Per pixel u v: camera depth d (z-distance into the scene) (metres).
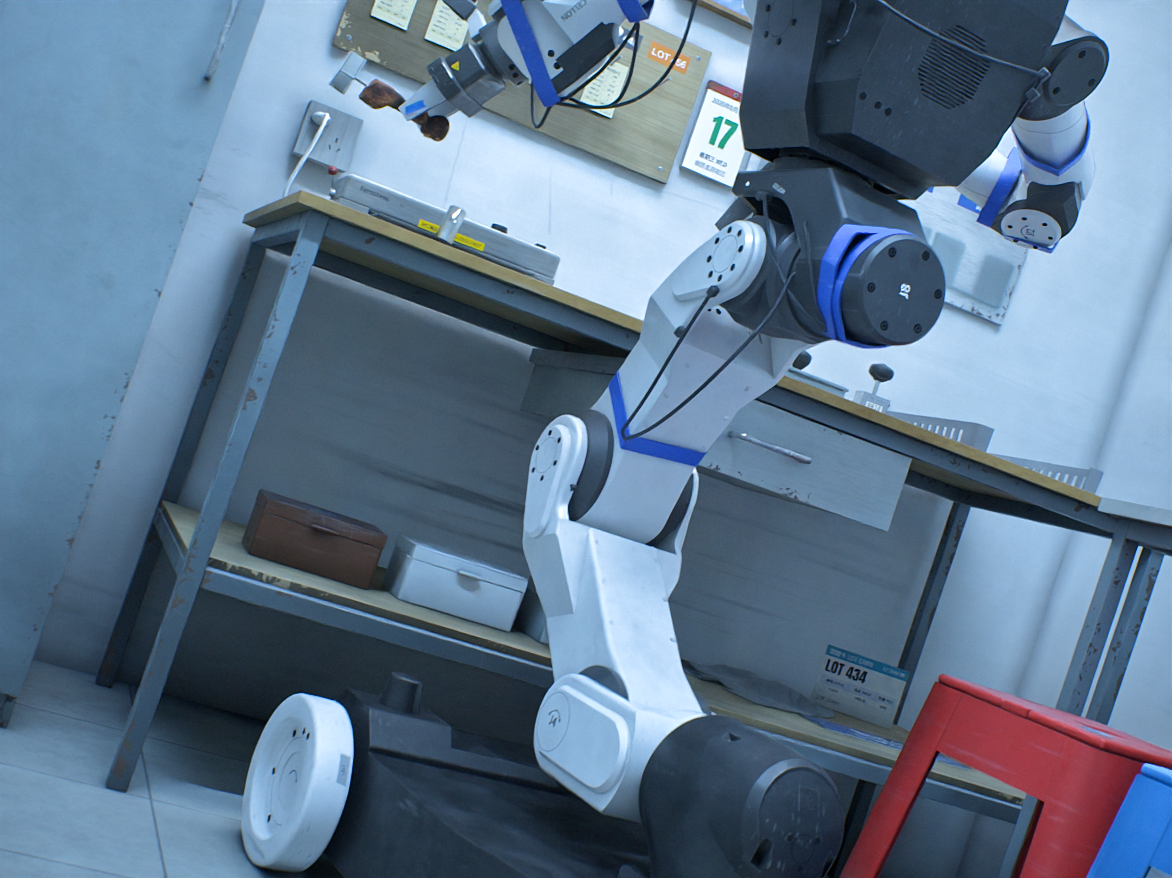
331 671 2.587
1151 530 2.003
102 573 2.457
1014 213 2.065
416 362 2.589
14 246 1.942
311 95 2.498
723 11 2.679
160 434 2.467
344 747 1.767
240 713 2.545
